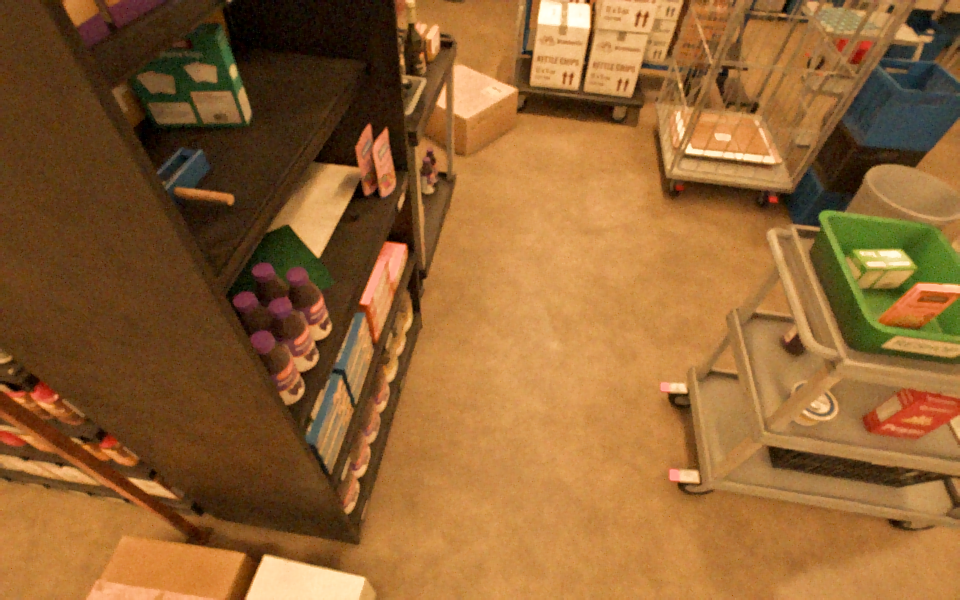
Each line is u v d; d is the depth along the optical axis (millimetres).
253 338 878
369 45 1266
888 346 1056
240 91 1034
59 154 486
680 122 3037
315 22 1243
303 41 1285
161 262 597
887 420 1298
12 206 559
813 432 1353
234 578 1374
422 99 1808
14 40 398
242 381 814
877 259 1179
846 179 2486
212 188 929
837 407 1321
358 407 1404
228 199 870
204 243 833
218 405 907
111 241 580
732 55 3173
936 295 1041
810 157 2565
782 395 1425
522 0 3279
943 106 2160
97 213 546
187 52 941
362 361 1417
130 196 517
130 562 1387
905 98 2147
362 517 1570
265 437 996
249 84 1189
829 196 2581
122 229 560
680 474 1703
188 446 1114
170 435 1075
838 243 1282
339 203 1433
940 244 1188
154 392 906
